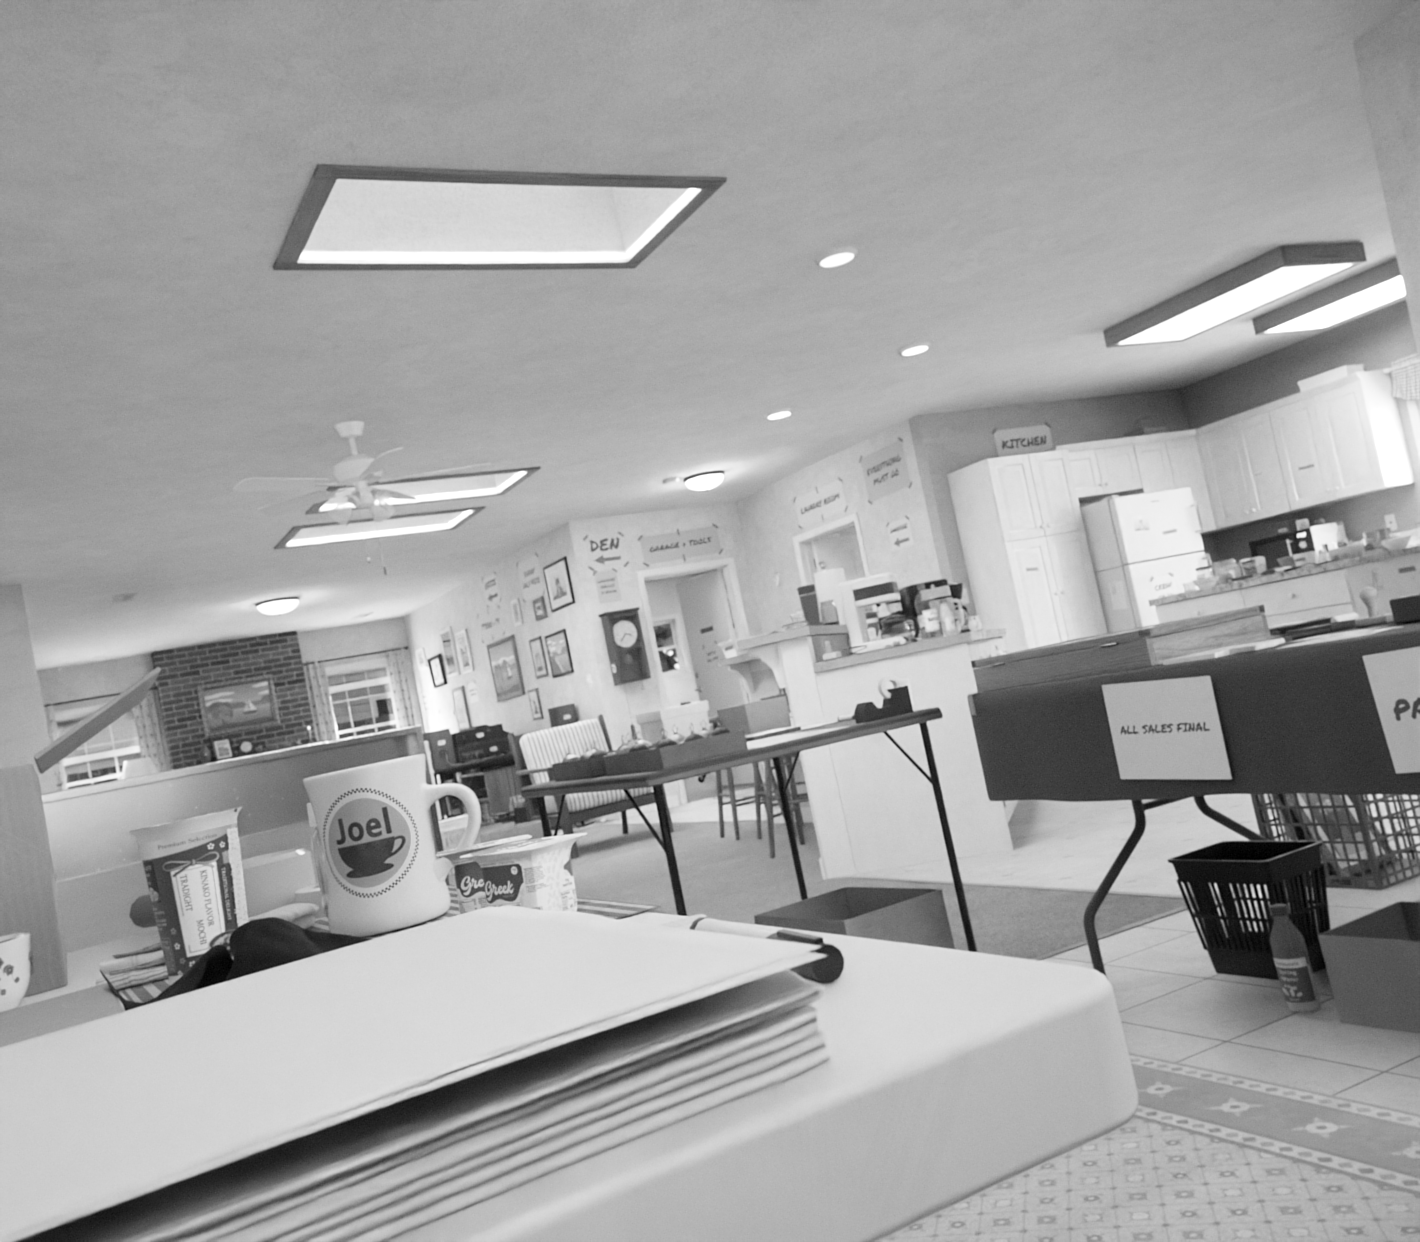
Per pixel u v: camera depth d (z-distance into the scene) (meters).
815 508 10.978
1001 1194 2.115
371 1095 0.357
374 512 6.806
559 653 11.855
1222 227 6.482
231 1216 0.335
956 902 4.547
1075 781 2.899
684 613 12.748
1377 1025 2.578
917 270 6.069
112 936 2.377
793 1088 0.397
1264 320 8.739
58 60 3.143
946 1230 2.027
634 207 4.999
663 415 7.940
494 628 13.330
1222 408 10.660
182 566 9.802
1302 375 10.027
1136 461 10.167
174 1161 0.339
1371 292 8.295
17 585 9.274
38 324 4.682
